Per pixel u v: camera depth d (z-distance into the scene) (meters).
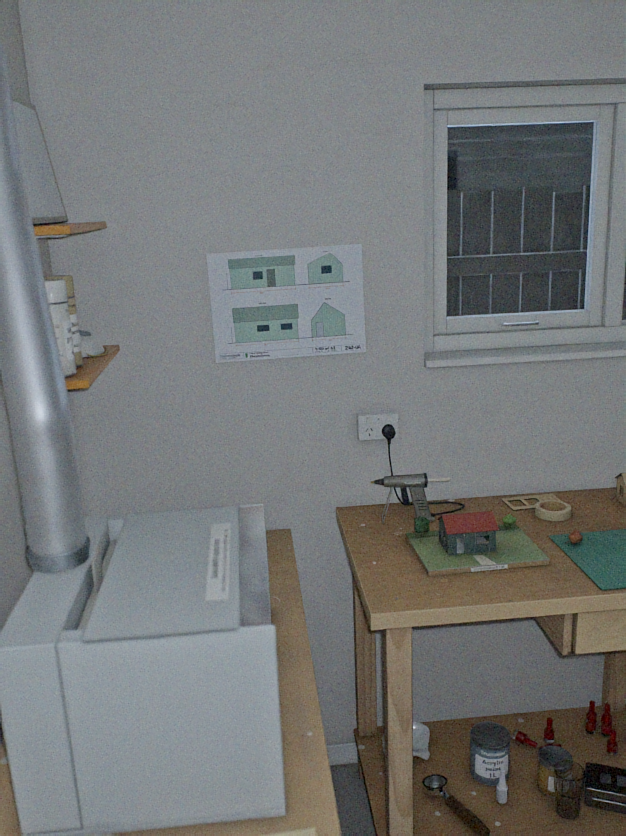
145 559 1.345
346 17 1.959
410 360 2.206
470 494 2.331
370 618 1.686
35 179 1.734
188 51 1.947
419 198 2.091
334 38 1.969
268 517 2.292
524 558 1.878
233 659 1.123
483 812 2.097
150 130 1.987
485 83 2.056
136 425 2.185
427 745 2.351
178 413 2.186
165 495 2.246
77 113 1.961
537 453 2.316
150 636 1.102
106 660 1.105
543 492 2.329
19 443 1.259
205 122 1.994
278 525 2.302
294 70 1.980
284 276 2.112
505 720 2.462
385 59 1.993
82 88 1.947
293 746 1.356
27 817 1.161
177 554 1.359
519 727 2.427
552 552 1.937
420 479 2.124
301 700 1.481
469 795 2.159
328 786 1.260
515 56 2.019
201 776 1.169
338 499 2.297
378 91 2.011
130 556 1.359
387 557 1.947
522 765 2.264
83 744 1.137
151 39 1.932
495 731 2.219
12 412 1.252
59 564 1.307
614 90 2.160
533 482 2.339
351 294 2.141
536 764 2.266
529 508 2.209
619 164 2.214
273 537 2.215
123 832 1.184
